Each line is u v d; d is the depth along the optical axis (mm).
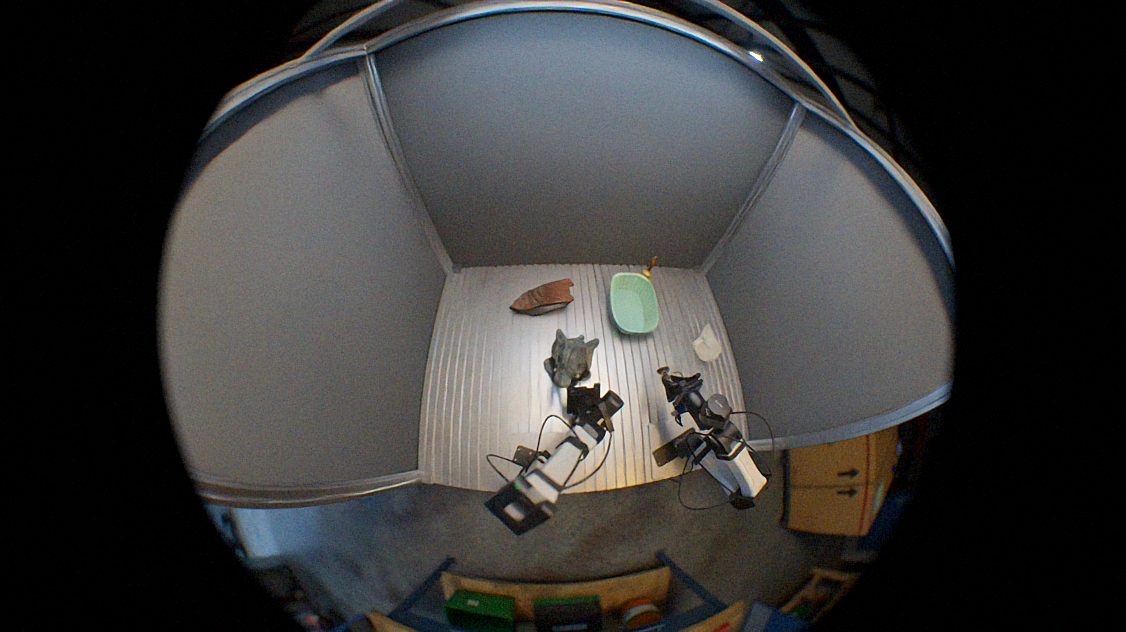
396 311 637
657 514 1066
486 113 448
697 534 937
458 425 719
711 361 849
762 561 602
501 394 783
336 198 319
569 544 984
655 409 761
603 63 322
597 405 517
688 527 981
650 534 991
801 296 479
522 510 302
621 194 727
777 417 546
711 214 763
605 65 327
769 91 233
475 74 332
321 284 320
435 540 915
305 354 270
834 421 282
